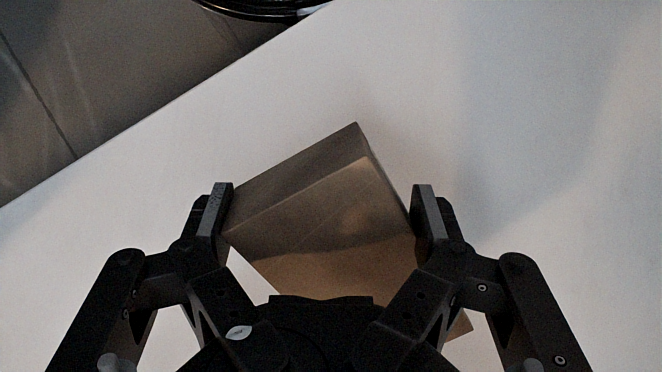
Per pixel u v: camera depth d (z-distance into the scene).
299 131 0.312
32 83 1.037
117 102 1.038
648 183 0.314
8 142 1.029
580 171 0.313
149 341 0.303
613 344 0.307
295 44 0.316
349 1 0.318
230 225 0.177
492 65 0.317
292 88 0.314
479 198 0.311
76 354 0.127
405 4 0.319
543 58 0.318
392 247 0.193
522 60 0.317
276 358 0.117
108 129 1.034
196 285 0.141
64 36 1.045
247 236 0.178
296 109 0.313
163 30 1.049
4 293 0.303
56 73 1.040
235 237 0.177
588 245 0.310
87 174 0.309
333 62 0.315
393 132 0.313
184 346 0.303
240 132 0.312
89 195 0.308
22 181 1.024
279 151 0.311
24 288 0.304
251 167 0.310
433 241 0.169
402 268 0.202
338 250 0.190
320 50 0.316
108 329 0.133
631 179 0.314
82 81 1.039
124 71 1.042
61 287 0.304
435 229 0.172
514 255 0.159
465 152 0.313
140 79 1.041
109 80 1.040
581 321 0.307
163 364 0.302
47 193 0.307
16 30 1.044
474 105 0.315
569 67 0.318
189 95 0.313
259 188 0.194
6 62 1.039
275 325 0.136
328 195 0.172
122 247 0.306
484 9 0.319
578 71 0.318
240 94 0.313
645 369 0.306
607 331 0.307
